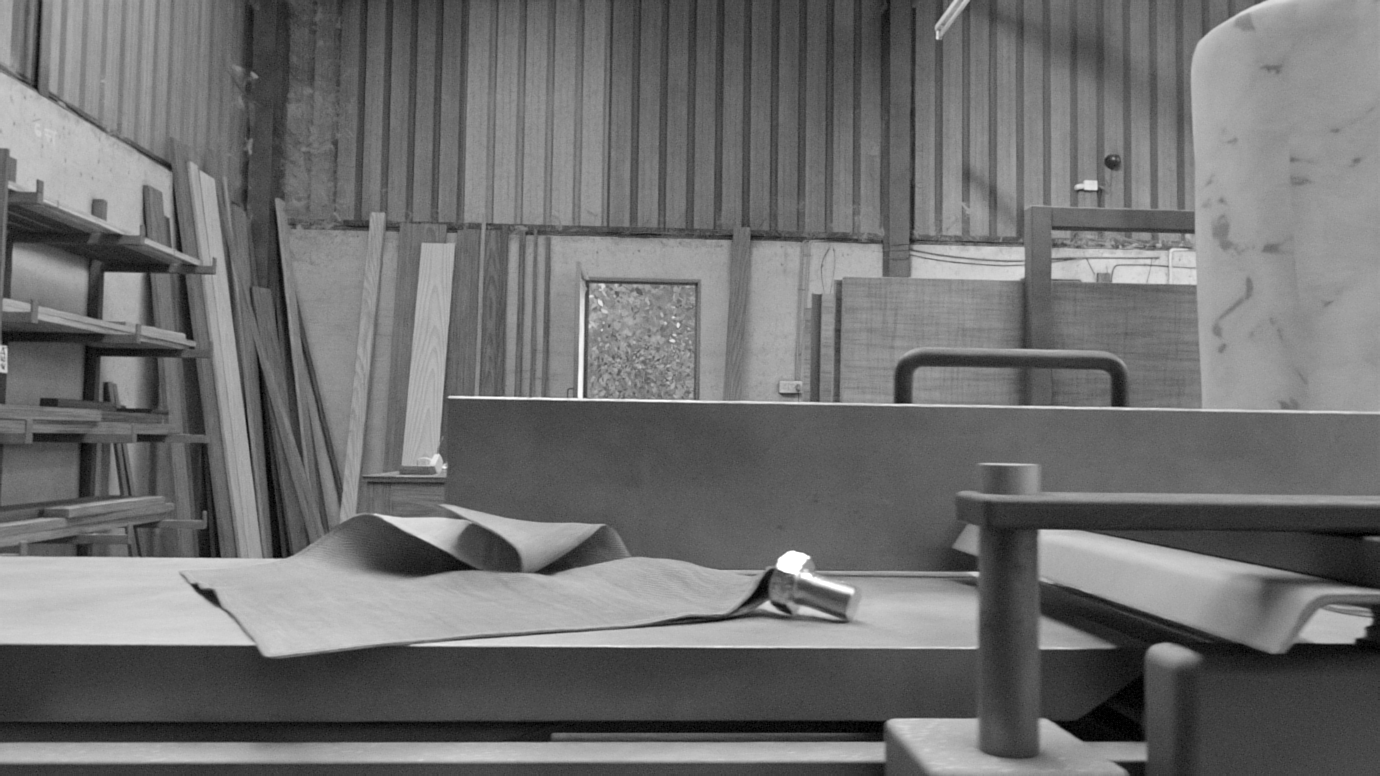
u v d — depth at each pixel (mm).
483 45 8286
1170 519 389
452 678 484
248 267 7426
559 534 691
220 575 699
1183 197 8544
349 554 747
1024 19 8536
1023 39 8531
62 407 4758
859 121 8435
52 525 4330
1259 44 1645
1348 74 1576
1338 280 1570
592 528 711
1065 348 2116
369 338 7725
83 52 5530
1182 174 8559
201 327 6378
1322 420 777
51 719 474
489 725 488
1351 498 407
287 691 480
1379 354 1548
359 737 485
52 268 5056
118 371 5726
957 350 784
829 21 8476
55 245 4909
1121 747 473
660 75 8358
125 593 626
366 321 7764
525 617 553
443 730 487
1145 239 8498
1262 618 392
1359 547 395
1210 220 1746
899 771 420
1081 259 8358
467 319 7978
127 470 5600
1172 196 8529
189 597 614
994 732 394
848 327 2091
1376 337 1551
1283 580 408
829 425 757
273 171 7799
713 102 8363
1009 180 8464
